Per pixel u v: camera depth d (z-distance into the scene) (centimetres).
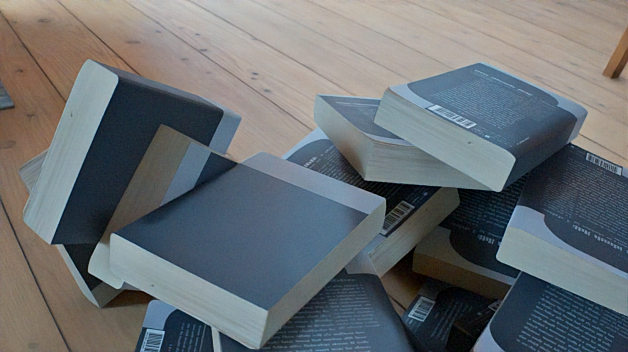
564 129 51.6
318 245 41.9
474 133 45.8
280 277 38.2
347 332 39.1
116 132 40.5
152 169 43.8
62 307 55.6
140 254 38.8
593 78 137.9
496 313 44.9
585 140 104.8
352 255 45.6
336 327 39.5
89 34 122.4
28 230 64.8
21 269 59.3
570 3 217.3
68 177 39.2
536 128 49.1
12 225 65.4
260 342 36.4
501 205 56.4
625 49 135.2
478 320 51.3
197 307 37.9
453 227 55.1
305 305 41.1
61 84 99.3
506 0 200.6
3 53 109.4
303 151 63.6
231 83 106.8
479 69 58.9
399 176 50.0
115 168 42.1
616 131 110.7
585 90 129.1
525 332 43.9
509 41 154.1
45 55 110.2
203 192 45.5
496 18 174.8
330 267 42.2
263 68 114.9
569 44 162.4
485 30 160.1
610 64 139.3
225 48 122.4
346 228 44.3
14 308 54.4
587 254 43.5
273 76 111.9
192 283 37.4
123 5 142.8
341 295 42.4
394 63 126.2
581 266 43.3
